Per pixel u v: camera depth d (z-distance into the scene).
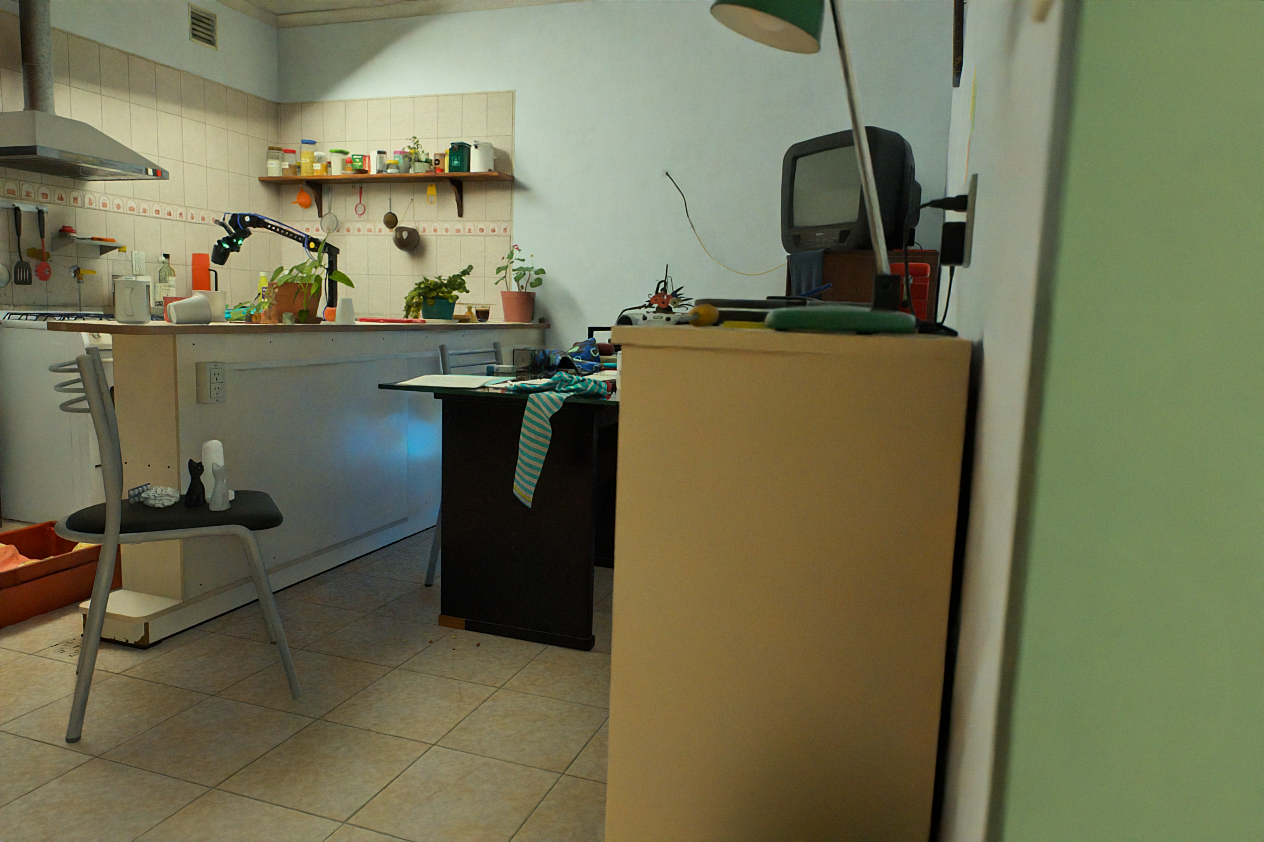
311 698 2.068
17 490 3.511
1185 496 0.319
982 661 0.565
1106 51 0.312
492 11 4.525
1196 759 0.328
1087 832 0.344
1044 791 0.347
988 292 0.763
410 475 3.488
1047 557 0.337
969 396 0.922
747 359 0.818
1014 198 0.590
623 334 0.851
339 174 4.782
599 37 4.351
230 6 4.631
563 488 2.382
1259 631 0.316
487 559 2.487
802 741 0.842
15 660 2.223
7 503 3.539
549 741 1.902
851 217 3.418
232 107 4.701
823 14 0.863
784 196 3.763
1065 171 0.321
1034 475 0.337
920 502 0.781
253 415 2.636
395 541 3.429
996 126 0.825
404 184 4.808
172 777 1.711
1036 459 0.335
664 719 0.888
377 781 1.719
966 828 0.586
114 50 4.007
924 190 3.929
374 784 1.708
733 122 4.178
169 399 2.372
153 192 4.264
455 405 2.466
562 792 1.703
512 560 2.460
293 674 2.038
